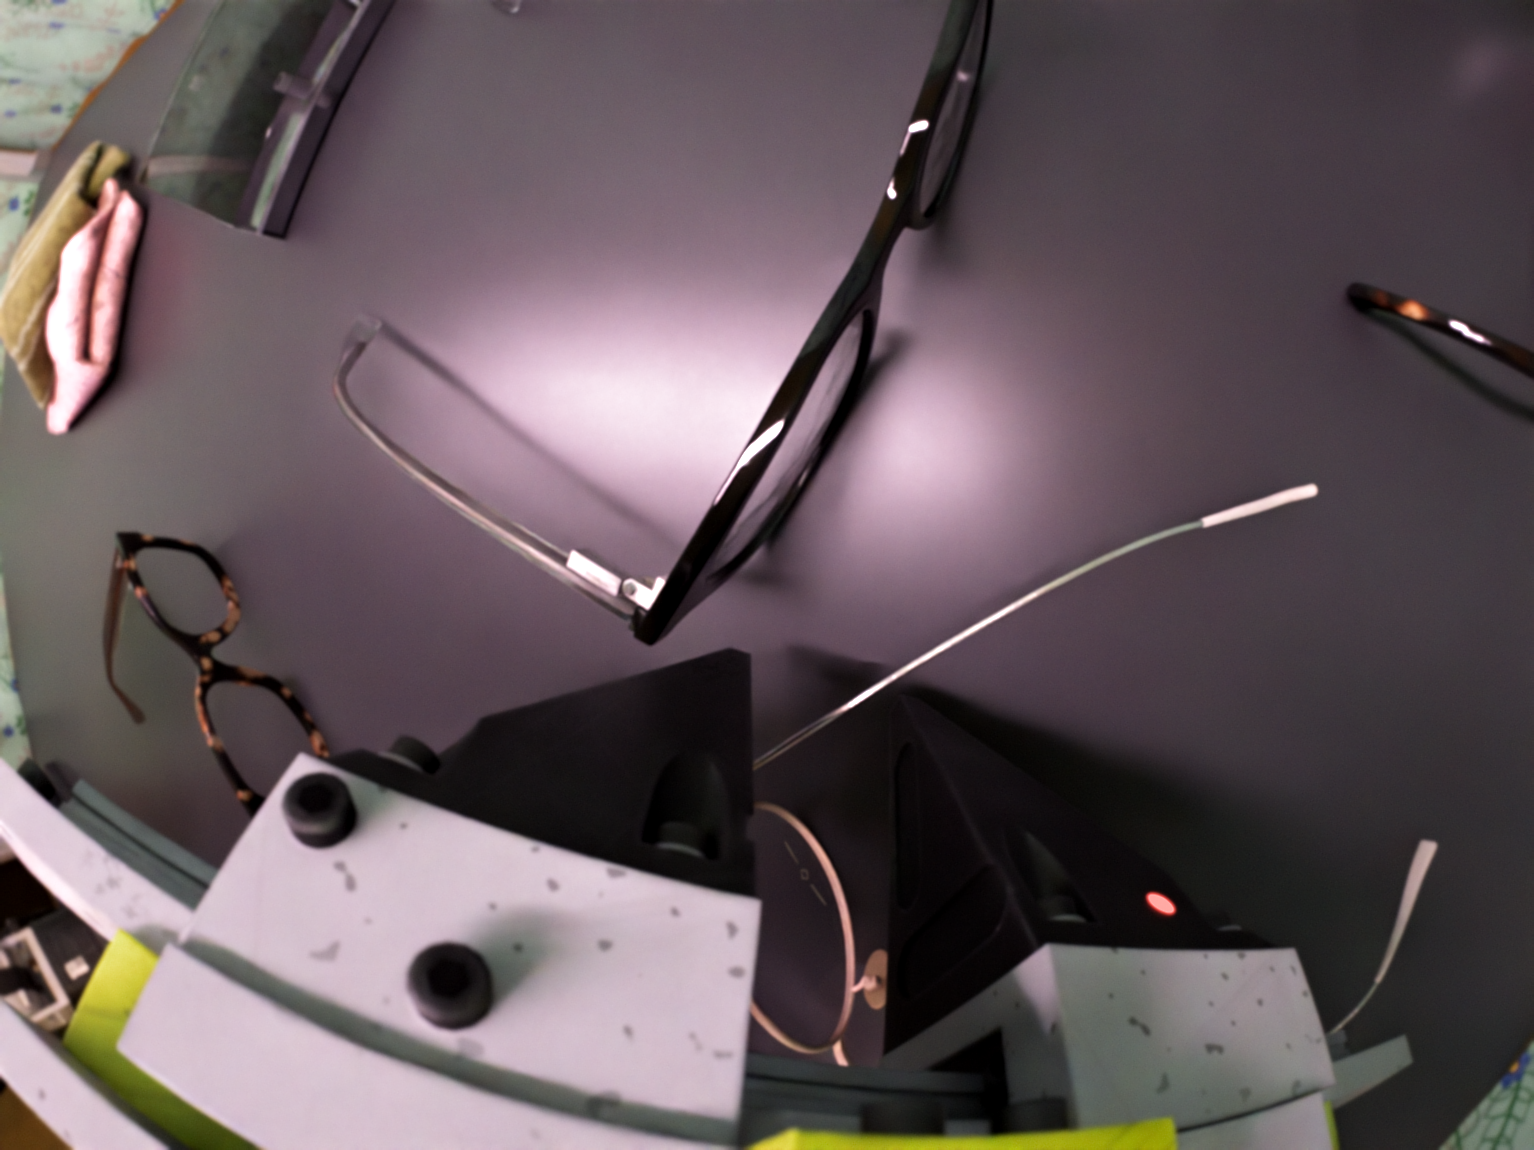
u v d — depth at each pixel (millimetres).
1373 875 101
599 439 144
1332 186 86
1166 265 102
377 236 158
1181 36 90
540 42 134
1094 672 119
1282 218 92
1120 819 121
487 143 142
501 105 140
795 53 116
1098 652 118
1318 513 99
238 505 196
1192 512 108
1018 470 118
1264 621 106
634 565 146
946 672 128
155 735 260
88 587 278
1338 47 75
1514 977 78
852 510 129
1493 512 82
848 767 138
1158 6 90
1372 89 74
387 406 164
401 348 160
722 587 140
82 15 151
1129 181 101
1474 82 57
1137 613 114
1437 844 94
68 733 359
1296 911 109
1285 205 91
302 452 179
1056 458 115
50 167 319
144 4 189
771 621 138
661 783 67
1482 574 85
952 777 87
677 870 53
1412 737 96
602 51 129
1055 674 121
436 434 159
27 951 255
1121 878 70
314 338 171
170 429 211
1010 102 105
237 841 240
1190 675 112
